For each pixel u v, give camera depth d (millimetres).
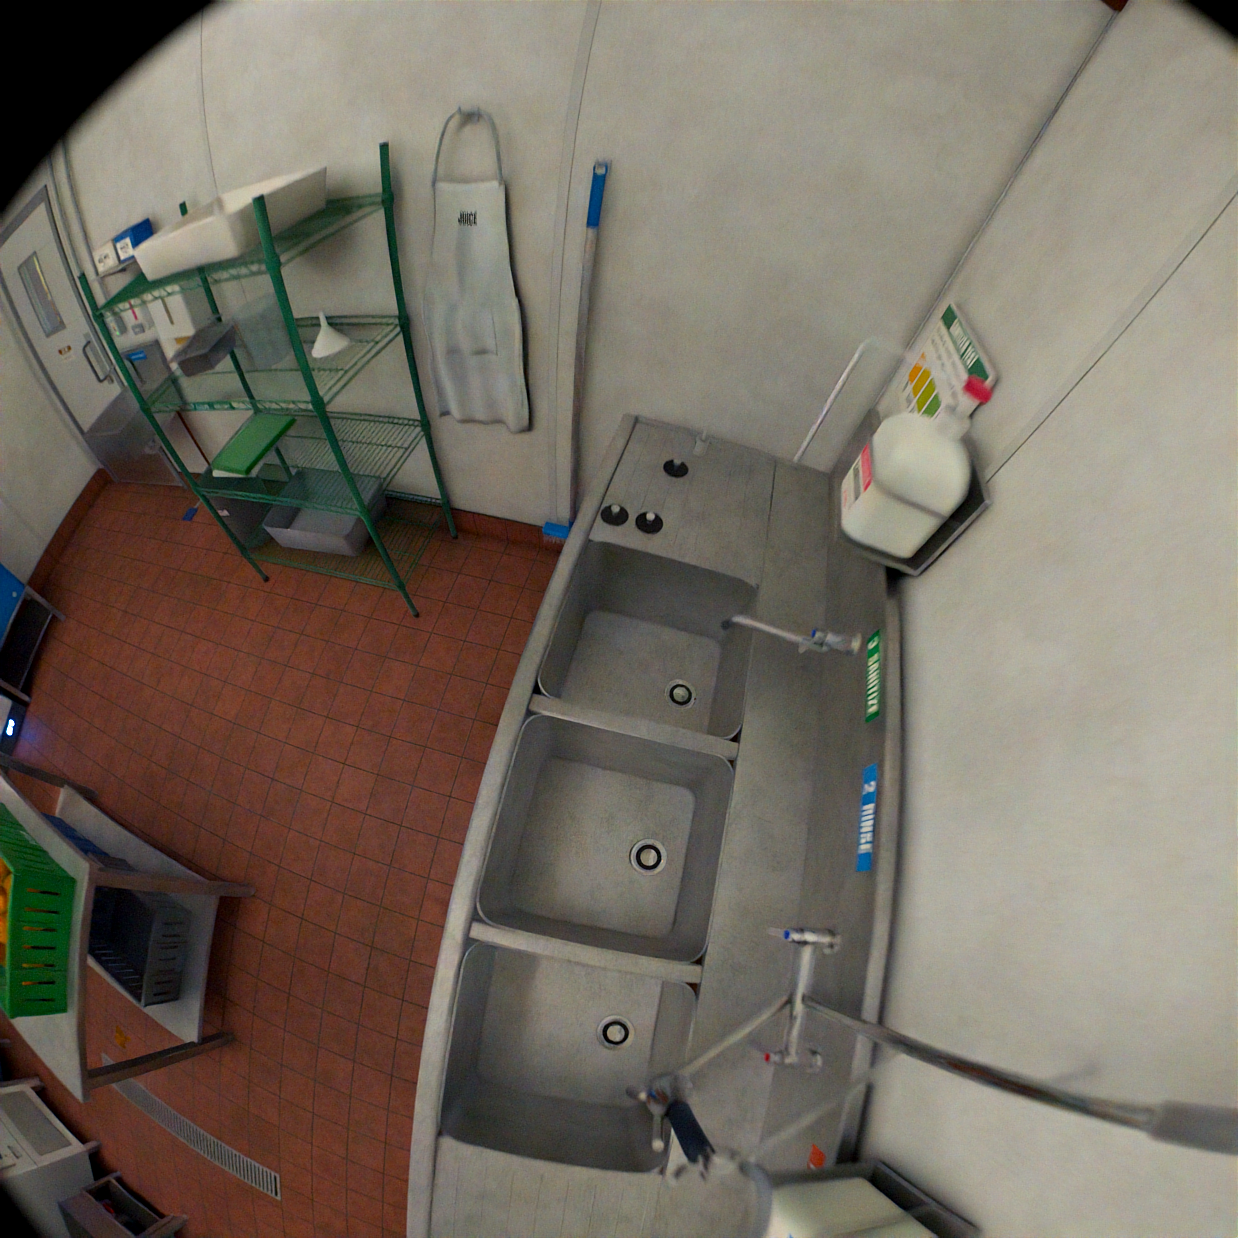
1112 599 392
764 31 332
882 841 664
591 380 1248
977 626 625
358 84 320
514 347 1119
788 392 1202
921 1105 438
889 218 693
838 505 814
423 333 1083
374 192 633
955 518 697
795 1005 653
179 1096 793
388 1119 1103
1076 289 417
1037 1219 213
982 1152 321
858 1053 542
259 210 348
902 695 793
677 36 356
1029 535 537
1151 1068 210
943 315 788
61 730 1075
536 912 1014
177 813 1239
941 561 749
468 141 561
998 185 534
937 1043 464
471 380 1220
